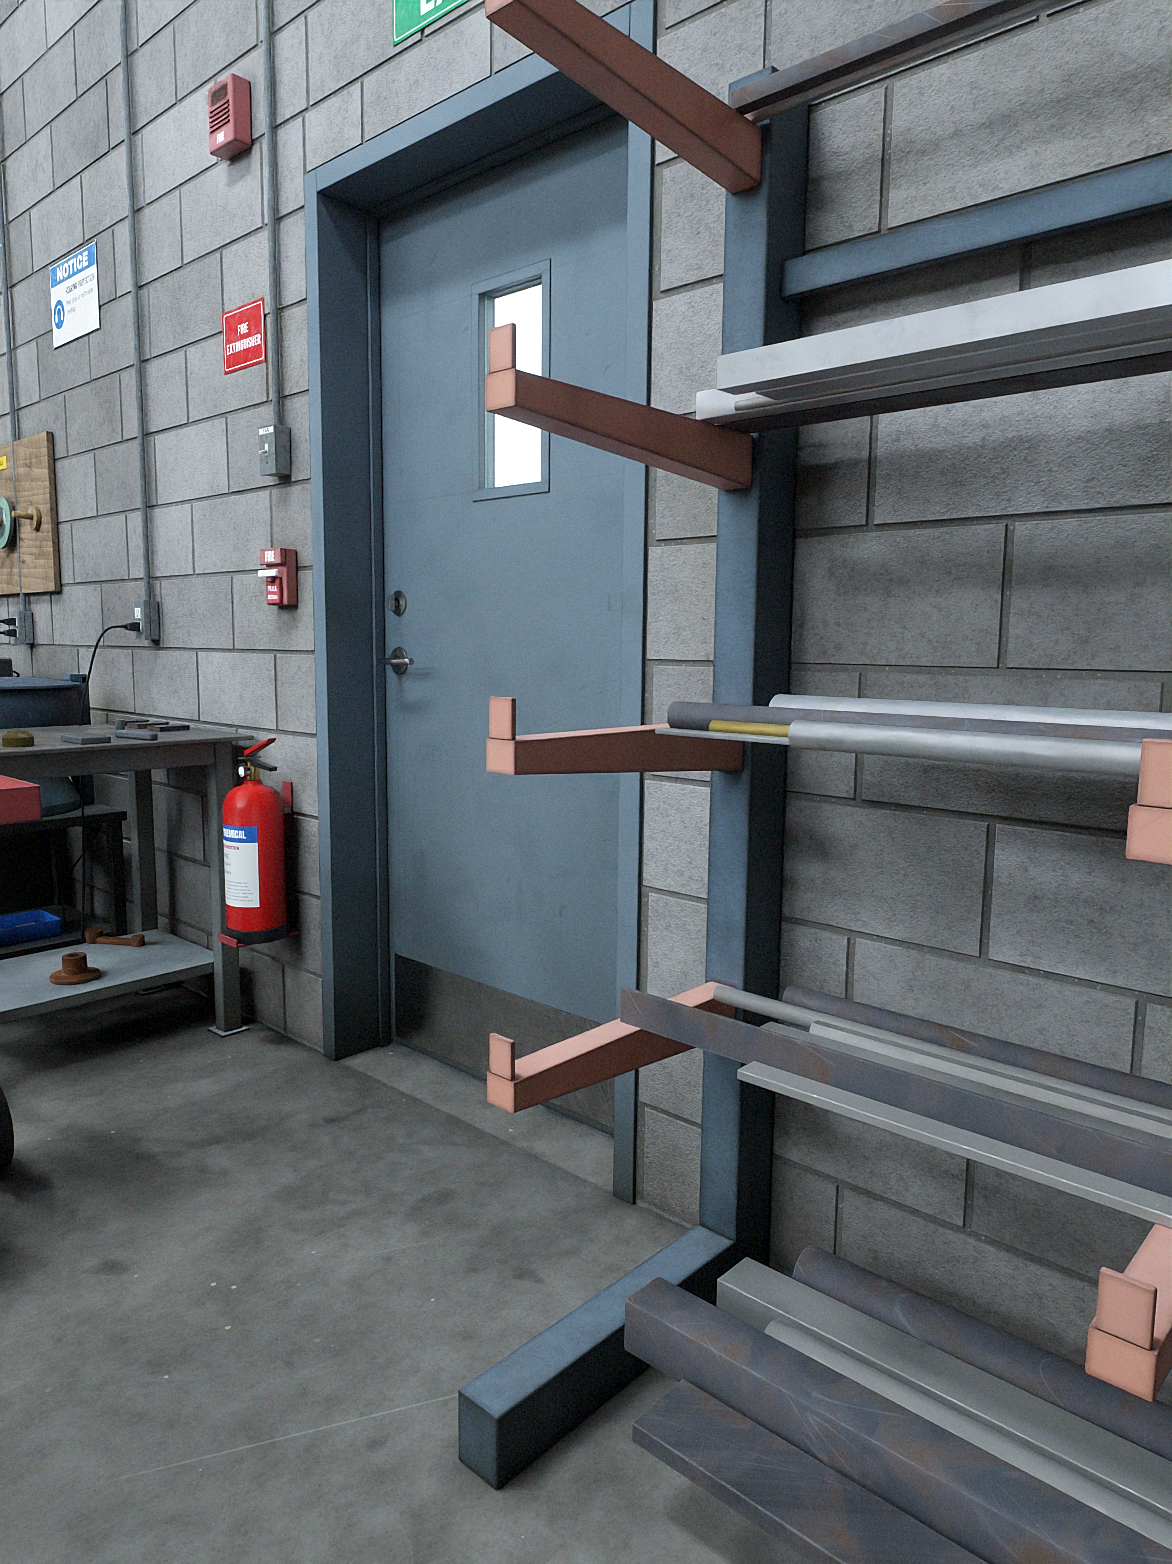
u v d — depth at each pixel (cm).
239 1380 146.7
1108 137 125.2
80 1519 123.3
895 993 154.1
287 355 245.9
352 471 245.6
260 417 256.0
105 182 300.2
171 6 267.3
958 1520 107.8
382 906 262.8
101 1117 226.5
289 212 240.3
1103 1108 114.6
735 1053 132.5
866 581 151.4
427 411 237.7
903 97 141.6
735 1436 121.0
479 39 194.5
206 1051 263.3
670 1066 184.8
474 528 230.5
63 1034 273.5
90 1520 123.2
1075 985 136.8
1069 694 133.8
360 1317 160.6
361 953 260.8
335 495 242.8
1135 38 122.4
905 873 151.3
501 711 120.9
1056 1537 101.8
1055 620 134.1
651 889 184.6
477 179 220.3
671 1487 128.9
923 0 138.6
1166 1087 117.2
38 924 303.3
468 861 241.8
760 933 161.7
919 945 151.1
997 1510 105.1
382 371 247.4
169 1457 132.8
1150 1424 118.0
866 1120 115.3
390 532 250.7
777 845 163.0
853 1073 121.3
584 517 208.3
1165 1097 116.4
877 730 107.3
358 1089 242.0
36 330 342.2
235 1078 247.3
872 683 152.2
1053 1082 121.5
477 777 237.1
